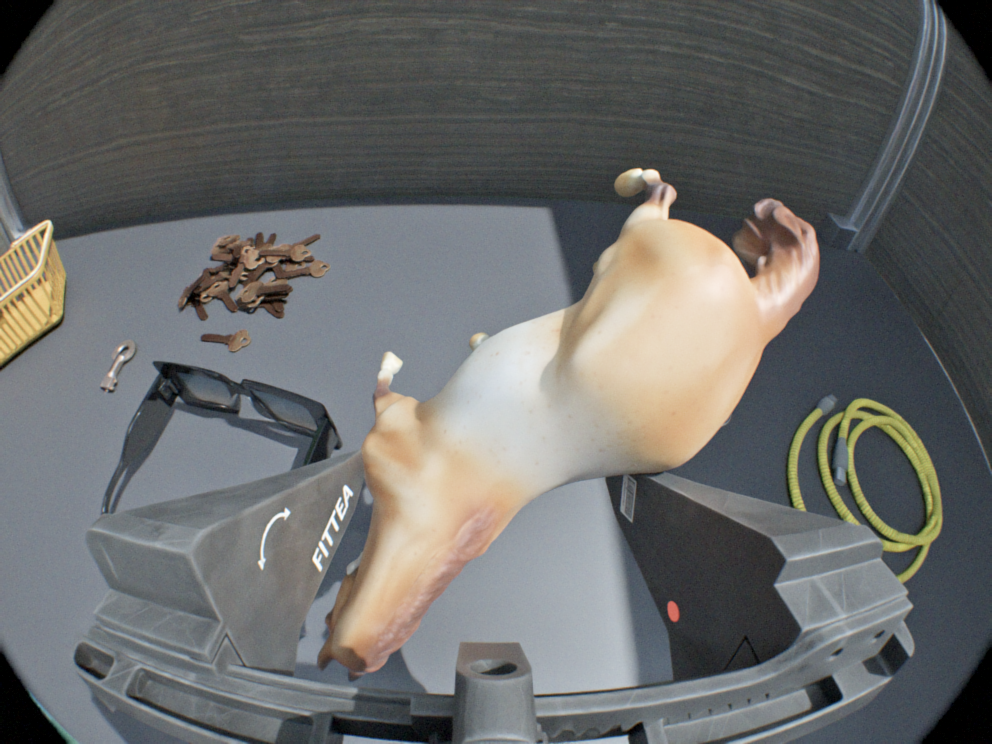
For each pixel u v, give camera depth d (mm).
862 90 362
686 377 91
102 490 248
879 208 460
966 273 330
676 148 456
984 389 307
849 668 57
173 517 65
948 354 369
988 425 296
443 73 390
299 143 437
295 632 90
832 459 299
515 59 381
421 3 332
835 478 280
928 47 258
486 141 453
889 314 430
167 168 433
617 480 129
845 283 459
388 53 370
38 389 295
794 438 305
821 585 59
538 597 237
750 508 81
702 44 358
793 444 301
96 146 384
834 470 288
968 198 304
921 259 406
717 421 100
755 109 408
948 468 289
